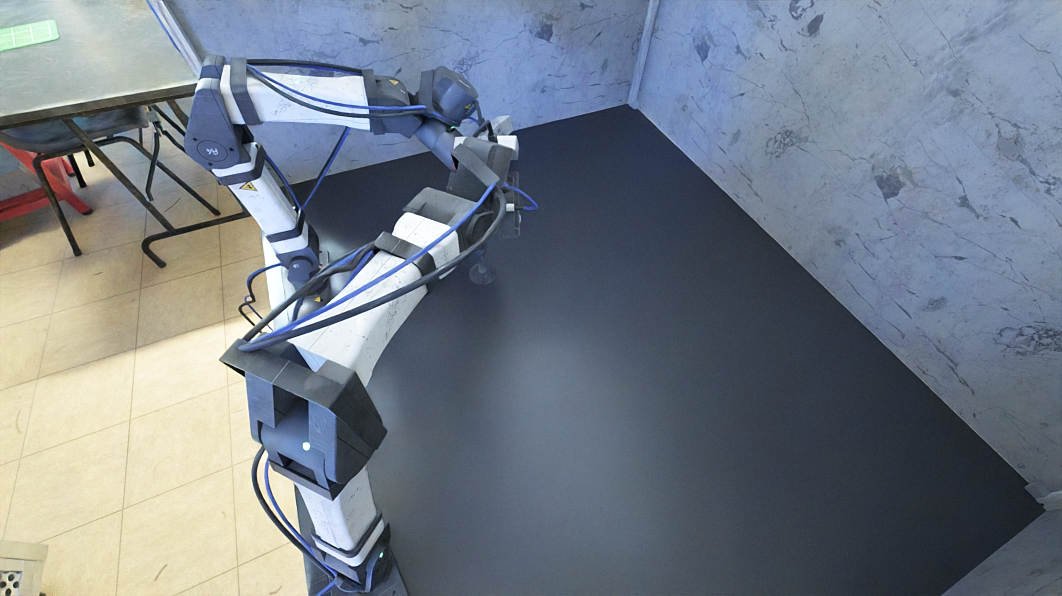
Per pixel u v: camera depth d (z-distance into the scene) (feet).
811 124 2.881
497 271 3.169
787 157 3.124
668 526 2.221
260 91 1.869
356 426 1.161
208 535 4.087
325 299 2.930
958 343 2.510
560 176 3.830
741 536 2.206
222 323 5.443
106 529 4.086
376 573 1.773
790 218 3.270
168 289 5.717
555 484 2.321
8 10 5.054
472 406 2.560
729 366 2.777
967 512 2.312
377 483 2.292
